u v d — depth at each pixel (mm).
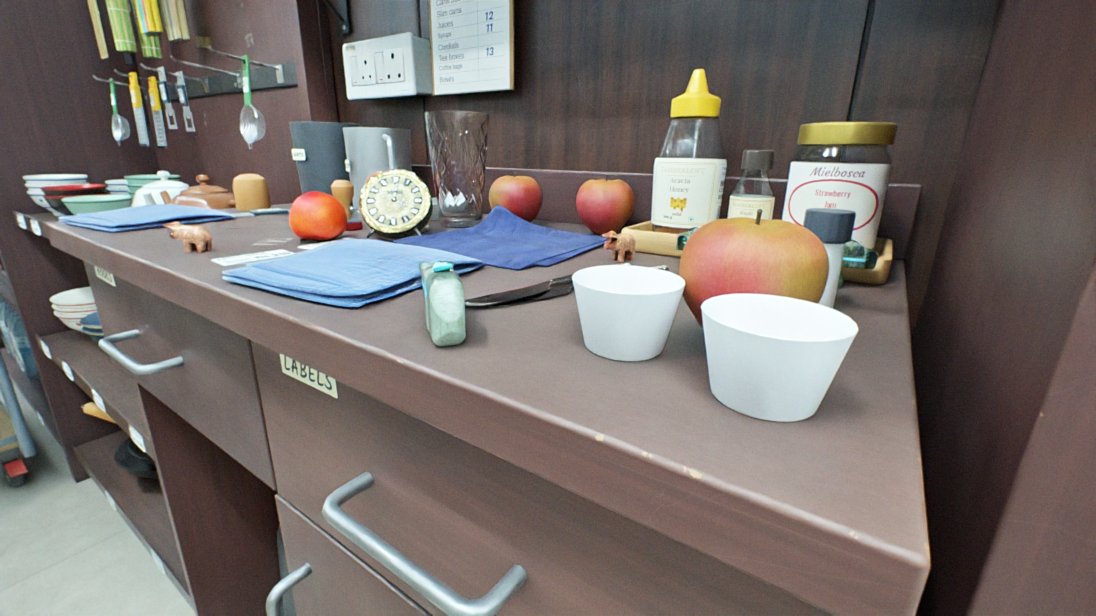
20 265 1263
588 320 230
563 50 627
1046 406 139
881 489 144
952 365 270
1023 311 172
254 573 911
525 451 193
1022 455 145
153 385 587
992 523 157
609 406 189
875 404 193
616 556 212
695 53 535
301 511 410
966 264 293
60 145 1284
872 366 227
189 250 451
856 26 450
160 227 589
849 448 164
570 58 624
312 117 887
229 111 1132
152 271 408
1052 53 208
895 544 124
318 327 269
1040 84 216
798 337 204
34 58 1218
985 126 333
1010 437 158
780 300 209
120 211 637
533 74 661
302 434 372
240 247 478
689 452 160
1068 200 153
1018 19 299
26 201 1251
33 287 1290
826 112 478
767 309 211
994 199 257
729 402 187
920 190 437
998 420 174
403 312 294
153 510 1174
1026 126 224
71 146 1301
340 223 505
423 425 275
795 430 174
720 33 516
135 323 569
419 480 291
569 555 230
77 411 1411
